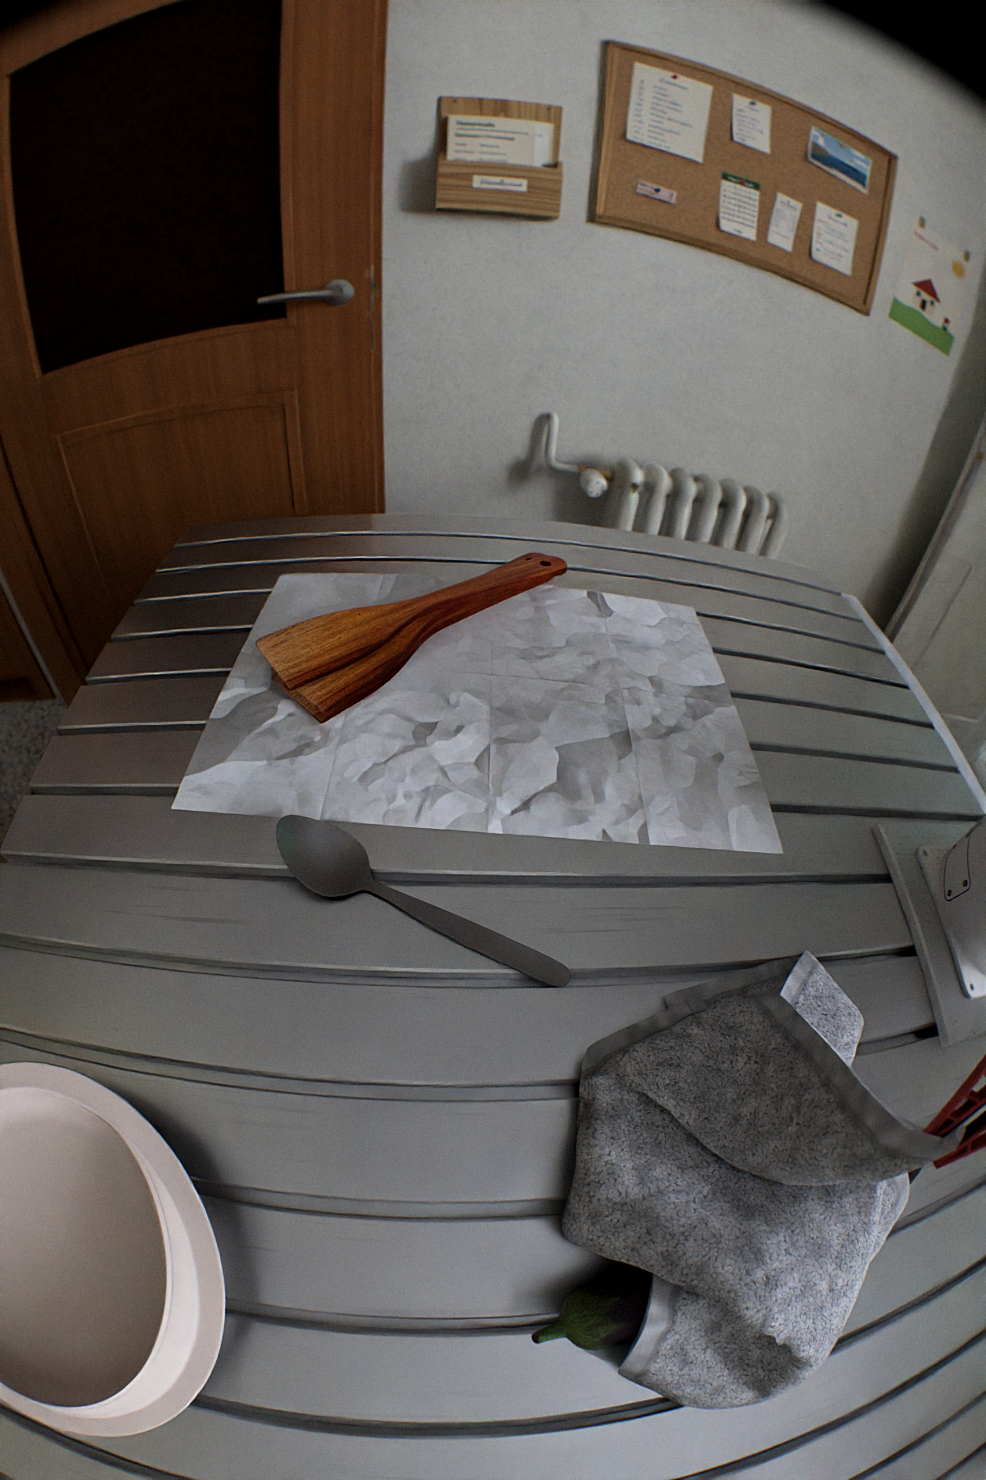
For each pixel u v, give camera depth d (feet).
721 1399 0.458
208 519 3.363
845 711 1.484
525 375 2.871
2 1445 0.330
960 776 1.336
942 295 1.505
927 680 4.101
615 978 1.022
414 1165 0.791
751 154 1.199
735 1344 0.508
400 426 3.208
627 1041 0.889
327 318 2.266
